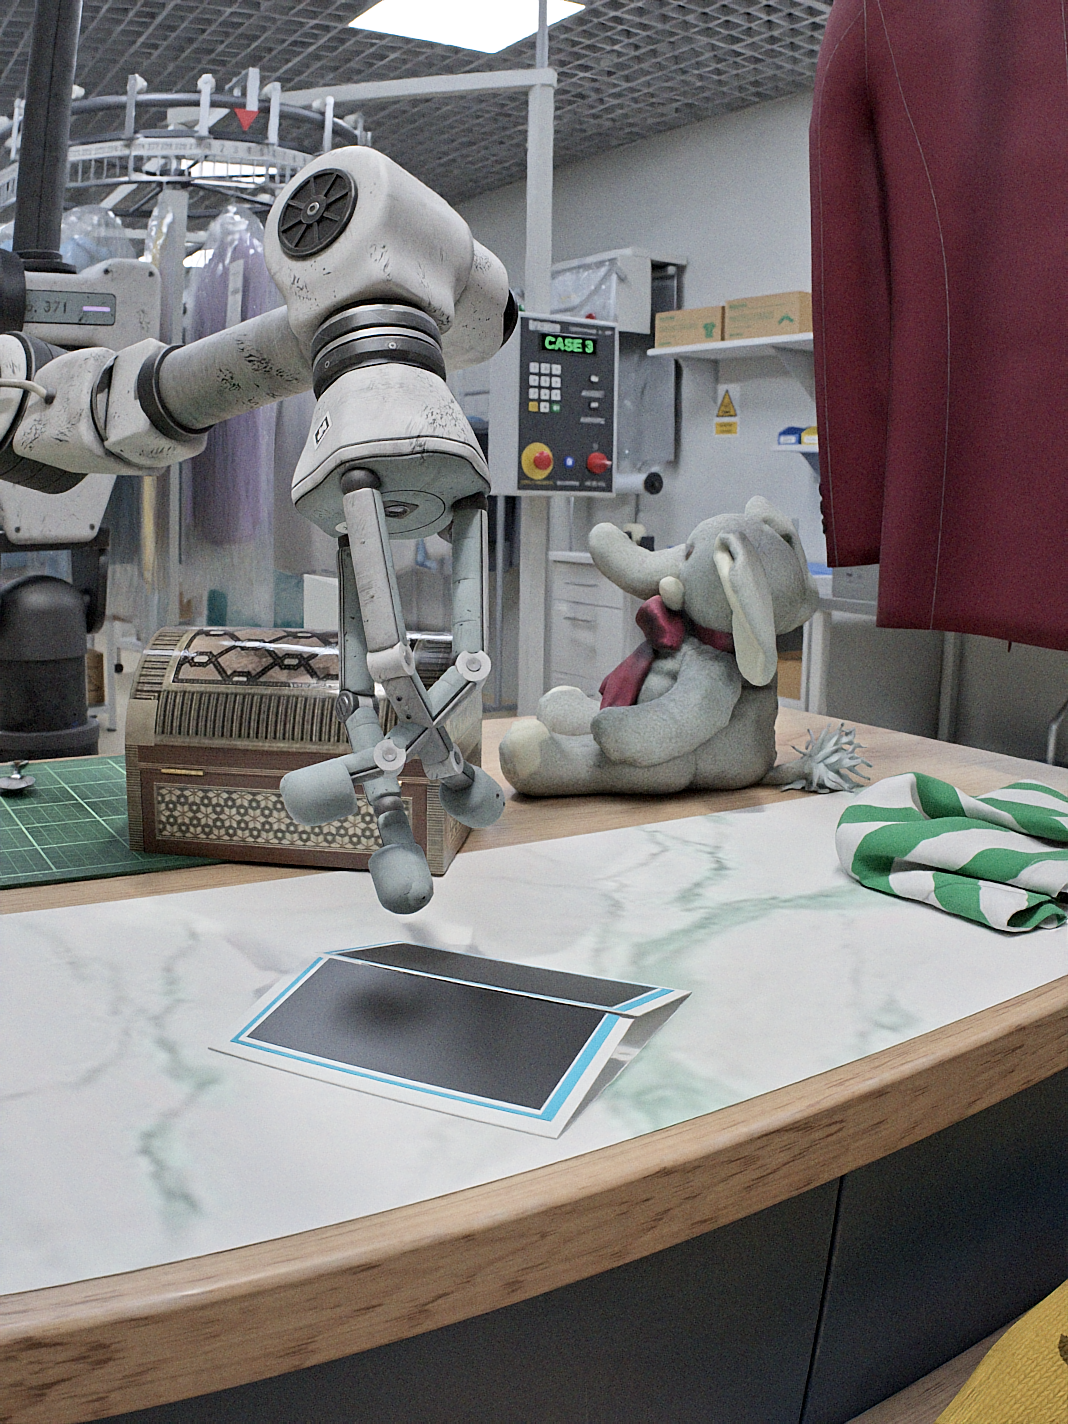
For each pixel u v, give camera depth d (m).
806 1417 0.501
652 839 0.754
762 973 0.537
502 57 4.282
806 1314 0.482
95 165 5.525
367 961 0.501
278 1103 0.408
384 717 0.666
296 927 0.586
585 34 4.000
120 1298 0.290
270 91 2.466
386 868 0.507
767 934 0.587
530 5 3.666
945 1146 0.515
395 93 2.641
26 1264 0.299
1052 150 0.803
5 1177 0.343
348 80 4.480
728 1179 0.395
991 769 0.960
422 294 0.550
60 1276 0.296
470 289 0.602
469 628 0.519
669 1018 0.489
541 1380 0.406
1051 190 0.808
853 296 0.963
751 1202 0.404
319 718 0.670
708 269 5.003
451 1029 0.449
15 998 0.480
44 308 1.128
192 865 0.675
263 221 7.098
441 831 0.666
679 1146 0.386
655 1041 0.467
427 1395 0.379
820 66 0.946
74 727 1.227
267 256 0.568
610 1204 0.368
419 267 0.553
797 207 4.538
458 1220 0.341
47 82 1.136
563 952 0.563
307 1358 0.317
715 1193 0.393
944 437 0.934
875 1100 0.431
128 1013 0.475
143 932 0.568
